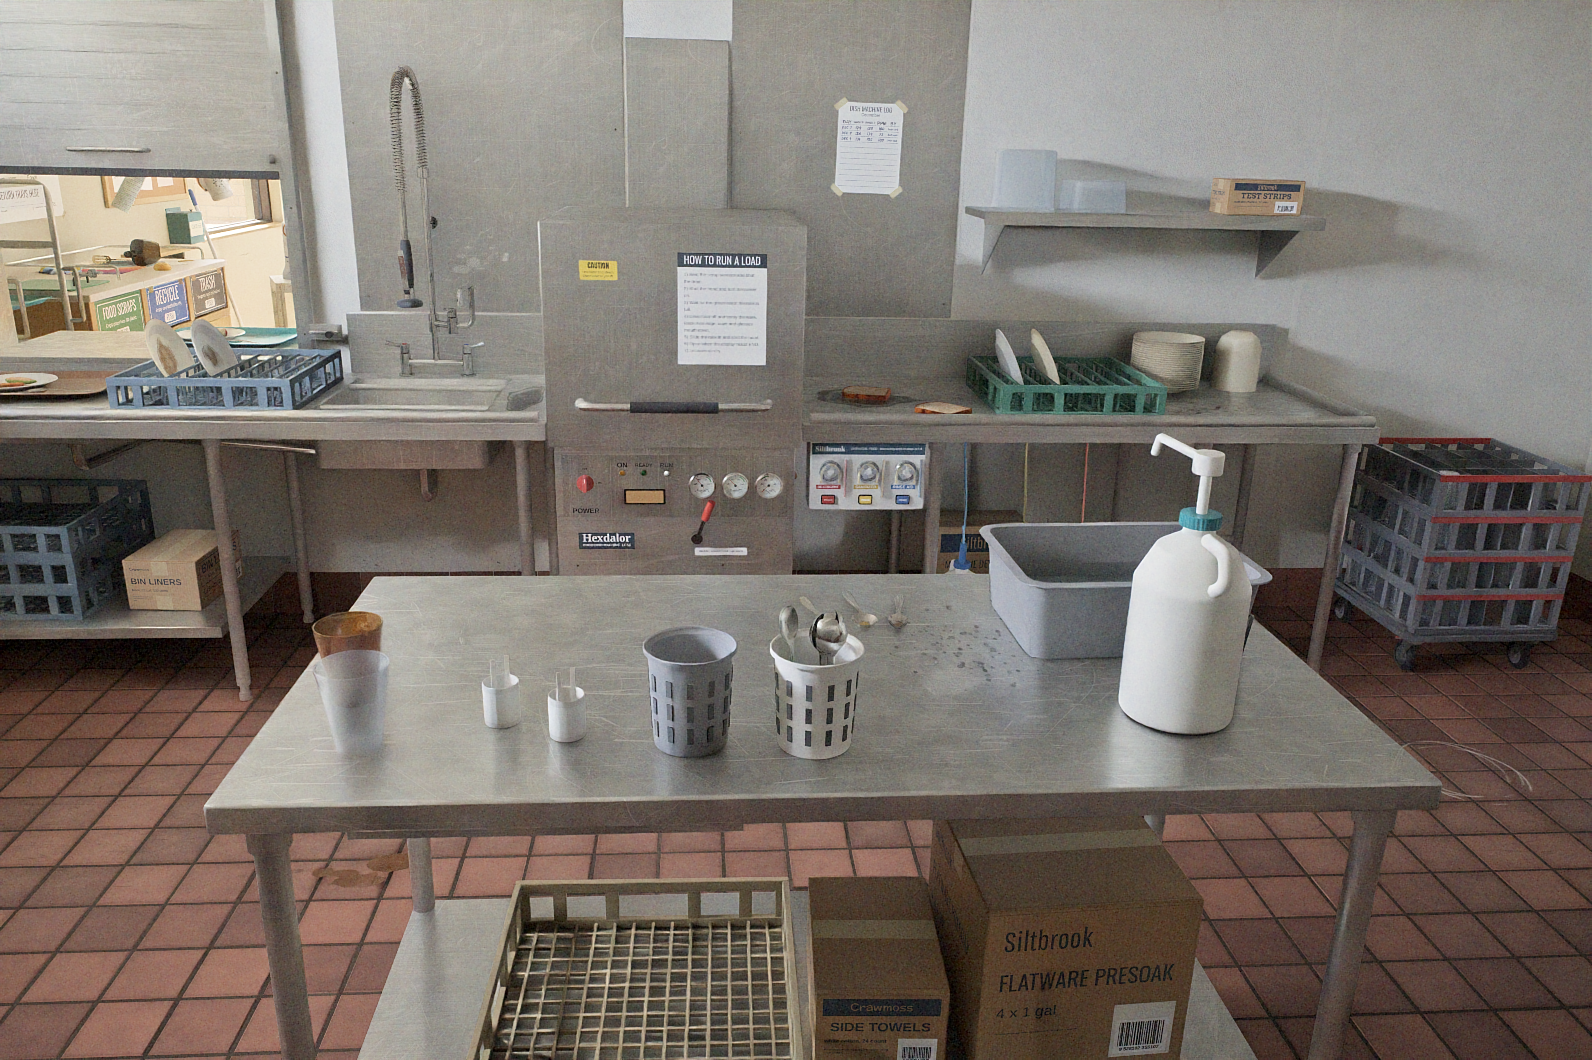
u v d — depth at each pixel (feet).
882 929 6.411
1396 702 12.166
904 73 12.384
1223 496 14.180
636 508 11.043
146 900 8.592
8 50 11.601
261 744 4.891
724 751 4.925
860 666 5.751
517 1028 6.319
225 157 12.055
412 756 4.826
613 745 4.951
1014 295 13.224
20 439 10.627
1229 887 9.051
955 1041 6.303
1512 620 12.697
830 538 13.977
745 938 7.073
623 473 10.896
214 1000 7.627
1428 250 13.412
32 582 12.234
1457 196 13.240
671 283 10.359
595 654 5.812
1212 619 4.957
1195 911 5.884
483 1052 6.062
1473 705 12.139
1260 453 14.040
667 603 6.467
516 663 5.693
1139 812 4.753
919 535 14.049
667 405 10.475
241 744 10.788
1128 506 14.130
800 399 10.774
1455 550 12.298
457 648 5.842
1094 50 12.463
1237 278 13.350
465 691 5.396
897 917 6.513
